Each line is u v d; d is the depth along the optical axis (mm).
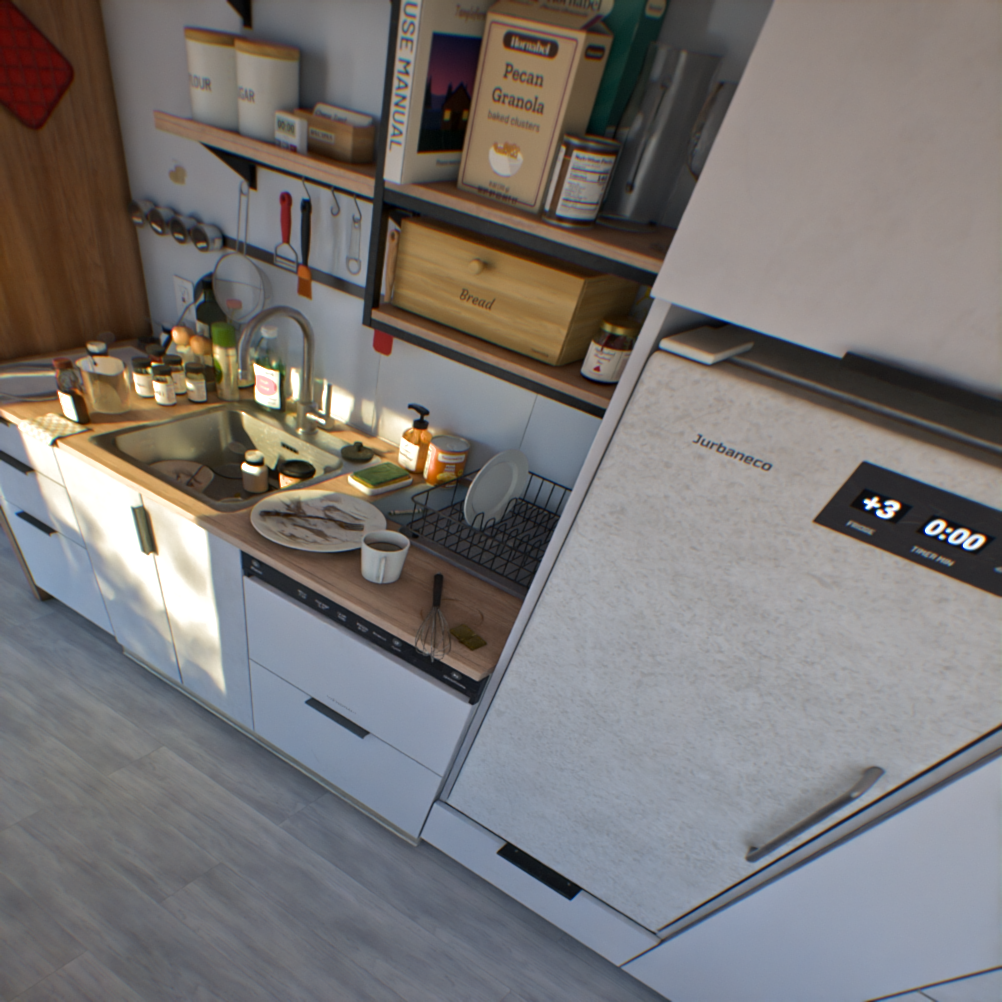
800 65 531
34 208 1630
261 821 1953
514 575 1447
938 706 788
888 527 696
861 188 556
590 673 1078
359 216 1432
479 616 1342
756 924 1263
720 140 586
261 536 1428
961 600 702
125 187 1729
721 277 649
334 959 1711
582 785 1281
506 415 1535
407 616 1313
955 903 967
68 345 1900
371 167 1307
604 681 1071
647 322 729
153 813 1925
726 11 938
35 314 1789
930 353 597
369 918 1797
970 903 952
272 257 1618
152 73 1495
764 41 534
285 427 1760
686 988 1568
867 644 789
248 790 2018
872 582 741
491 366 1217
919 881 979
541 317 1152
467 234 1166
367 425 1791
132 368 1878
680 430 755
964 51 482
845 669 825
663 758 1107
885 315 598
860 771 907
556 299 1119
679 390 728
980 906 946
